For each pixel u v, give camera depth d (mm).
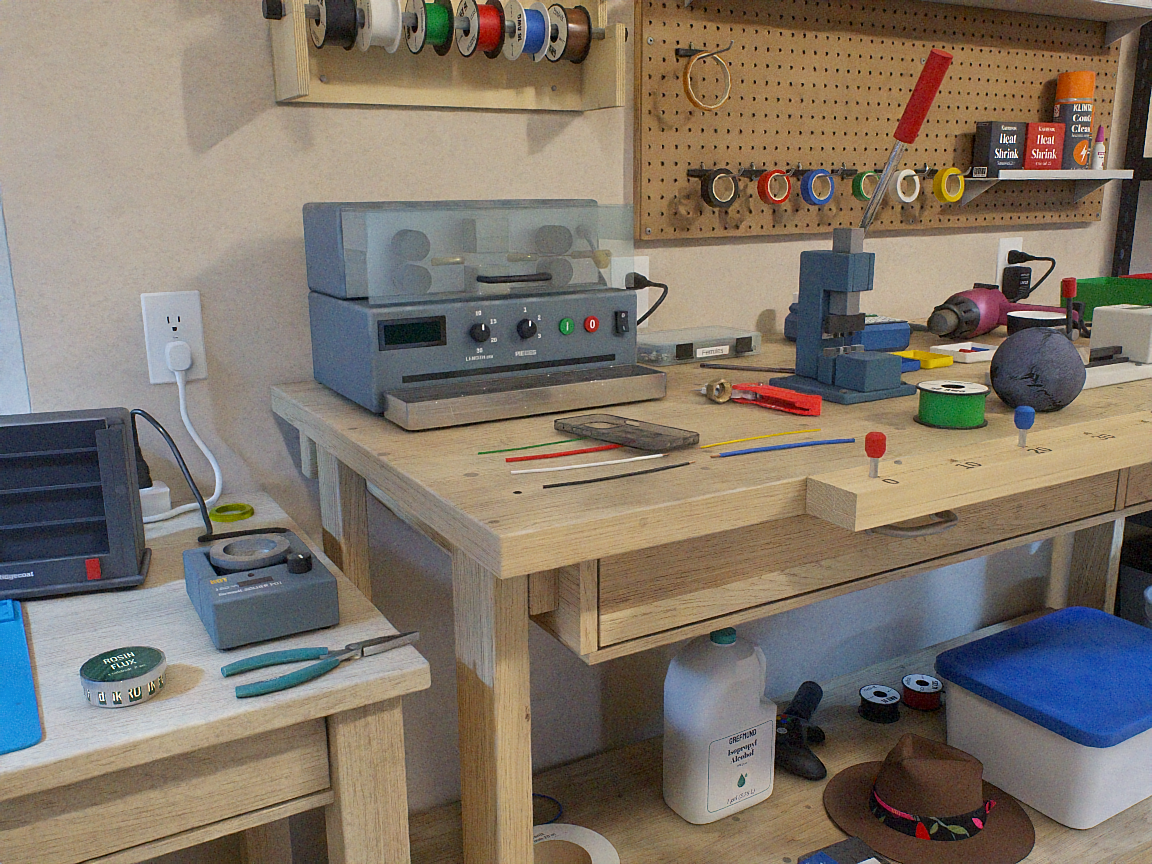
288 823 1387
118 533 992
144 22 1186
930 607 2141
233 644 867
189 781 806
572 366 1219
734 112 1600
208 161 1251
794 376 1280
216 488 1277
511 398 1096
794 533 988
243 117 1261
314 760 857
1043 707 1508
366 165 1350
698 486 856
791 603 1006
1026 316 1531
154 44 1196
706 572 941
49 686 813
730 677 1480
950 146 1855
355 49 1301
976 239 1978
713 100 1576
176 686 811
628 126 1538
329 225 1158
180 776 801
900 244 1877
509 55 1354
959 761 1506
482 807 956
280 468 1376
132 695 779
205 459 1324
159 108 1212
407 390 1115
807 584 1012
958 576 2167
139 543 1031
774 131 1647
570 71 1458
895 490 854
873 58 1720
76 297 1209
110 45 1173
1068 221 2068
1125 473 1255
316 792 868
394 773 875
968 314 1583
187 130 1232
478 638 910
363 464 1010
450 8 1260
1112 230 2188
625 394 1170
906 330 1526
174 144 1228
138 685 778
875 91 1738
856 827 1514
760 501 862
